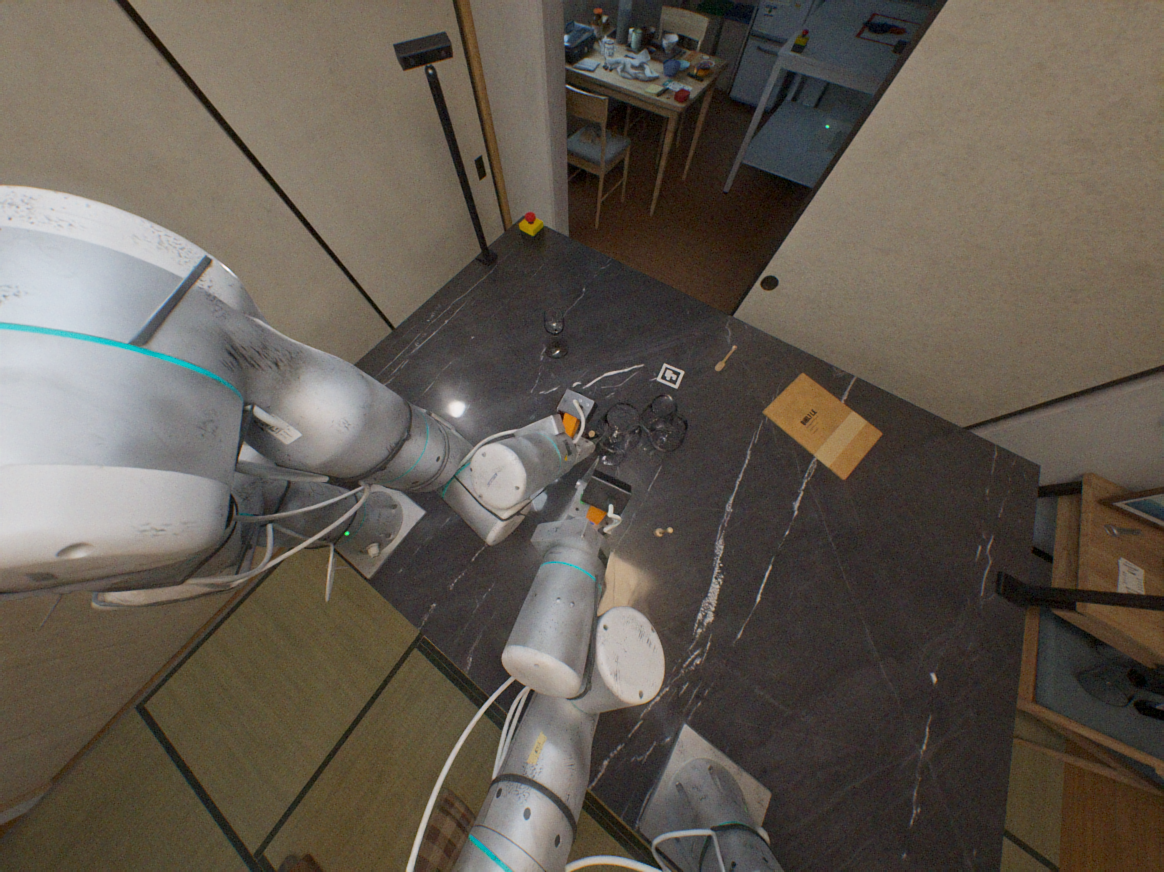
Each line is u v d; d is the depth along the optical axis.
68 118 0.592
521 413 0.883
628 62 1.950
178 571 0.272
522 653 0.315
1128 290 0.700
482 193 1.417
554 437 0.519
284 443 0.228
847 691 0.644
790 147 2.509
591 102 1.795
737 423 0.876
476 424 0.869
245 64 0.709
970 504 0.794
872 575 0.729
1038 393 0.937
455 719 1.298
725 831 0.460
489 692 0.639
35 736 1.082
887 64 1.830
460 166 0.842
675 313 1.027
